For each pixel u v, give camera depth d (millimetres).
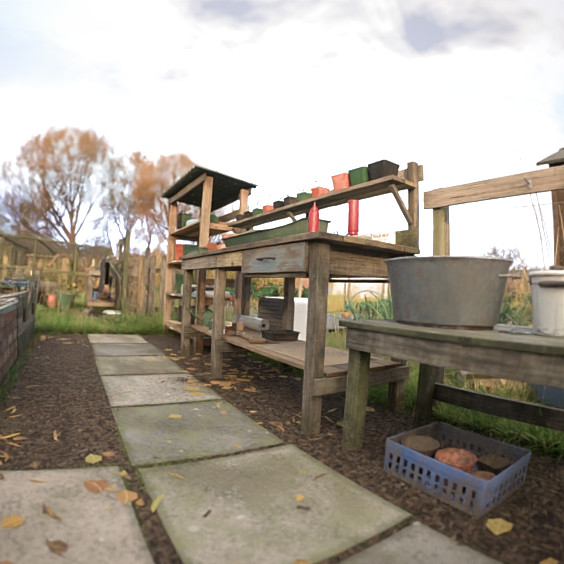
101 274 5075
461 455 997
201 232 3175
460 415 1529
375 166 1775
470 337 888
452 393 1468
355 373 1296
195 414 1588
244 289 3217
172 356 2908
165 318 4138
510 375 786
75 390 1720
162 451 1168
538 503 782
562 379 669
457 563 603
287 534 755
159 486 931
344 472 1099
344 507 880
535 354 735
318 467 1130
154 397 1777
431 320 1120
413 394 1794
